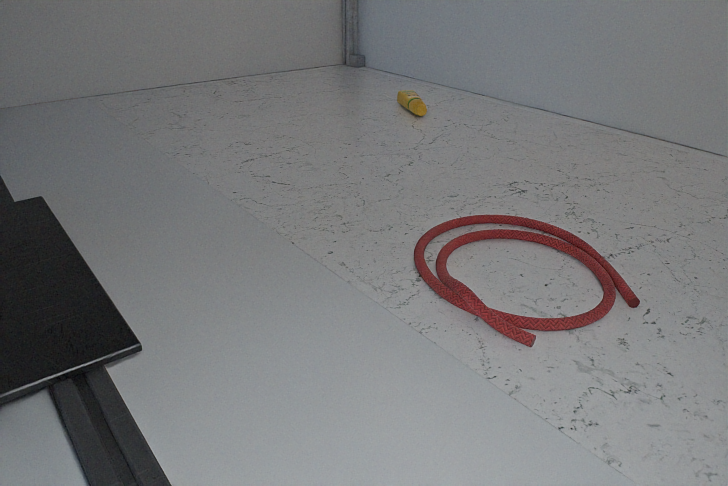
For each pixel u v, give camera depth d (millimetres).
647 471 304
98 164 736
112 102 1037
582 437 326
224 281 478
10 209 518
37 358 328
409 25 1234
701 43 786
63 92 1051
